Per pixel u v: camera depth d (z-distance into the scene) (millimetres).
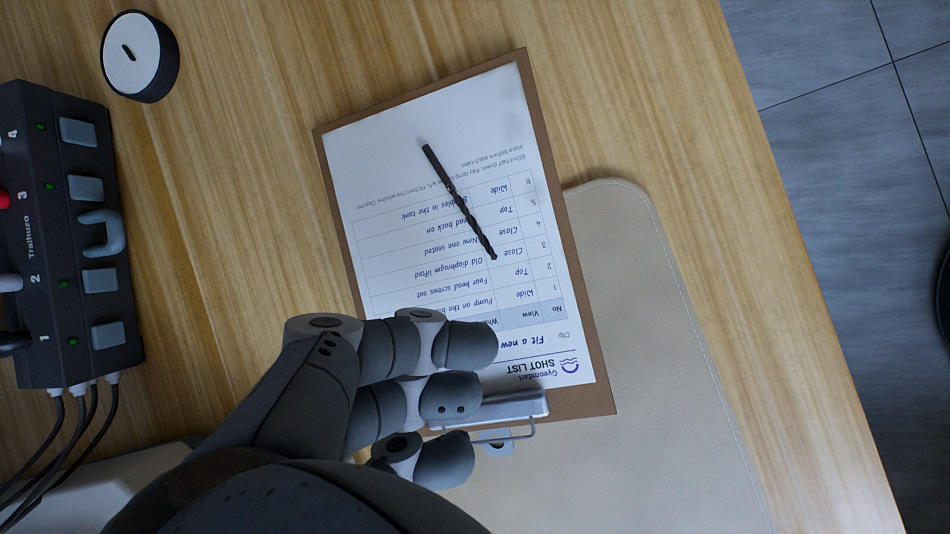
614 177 203
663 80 198
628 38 201
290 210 262
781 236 188
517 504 228
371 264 239
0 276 245
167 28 276
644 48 199
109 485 225
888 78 757
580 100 209
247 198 271
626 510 212
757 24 808
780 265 189
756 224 191
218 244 280
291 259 264
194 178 282
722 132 192
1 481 367
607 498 214
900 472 791
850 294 795
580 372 210
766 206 189
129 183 299
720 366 199
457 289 225
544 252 211
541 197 210
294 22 252
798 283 188
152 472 238
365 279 241
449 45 226
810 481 192
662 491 206
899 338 778
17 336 250
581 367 210
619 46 202
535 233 212
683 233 200
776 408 194
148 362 306
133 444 316
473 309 224
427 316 148
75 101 274
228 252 278
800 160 803
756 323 194
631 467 209
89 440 330
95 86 302
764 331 193
